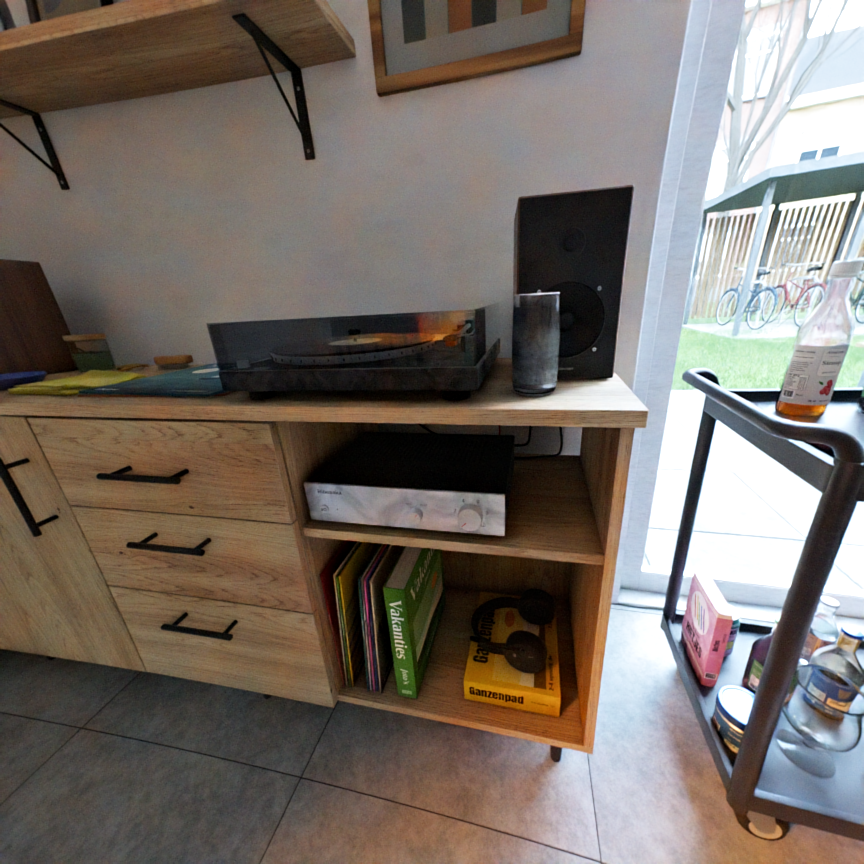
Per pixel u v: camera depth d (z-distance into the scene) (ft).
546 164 2.582
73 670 3.702
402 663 2.665
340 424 2.739
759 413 1.663
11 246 3.790
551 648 2.885
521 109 2.510
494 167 2.653
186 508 2.377
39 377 2.853
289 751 2.897
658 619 3.822
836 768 2.318
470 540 2.109
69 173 3.385
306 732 3.012
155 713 3.247
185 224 3.310
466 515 2.003
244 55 2.555
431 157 2.716
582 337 2.042
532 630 3.047
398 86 2.573
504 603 3.222
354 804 2.579
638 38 2.285
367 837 2.427
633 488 3.530
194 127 3.012
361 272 3.117
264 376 1.945
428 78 2.521
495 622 3.142
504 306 2.965
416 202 2.841
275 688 2.865
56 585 2.998
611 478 1.820
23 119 3.307
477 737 2.903
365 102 2.691
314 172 2.926
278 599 2.493
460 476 2.217
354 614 2.774
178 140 3.074
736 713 2.353
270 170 2.994
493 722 2.590
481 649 2.911
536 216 1.847
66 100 3.060
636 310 2.770
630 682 3.239
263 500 2.206
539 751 2.797
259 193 3.075
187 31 2.343
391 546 2.767
